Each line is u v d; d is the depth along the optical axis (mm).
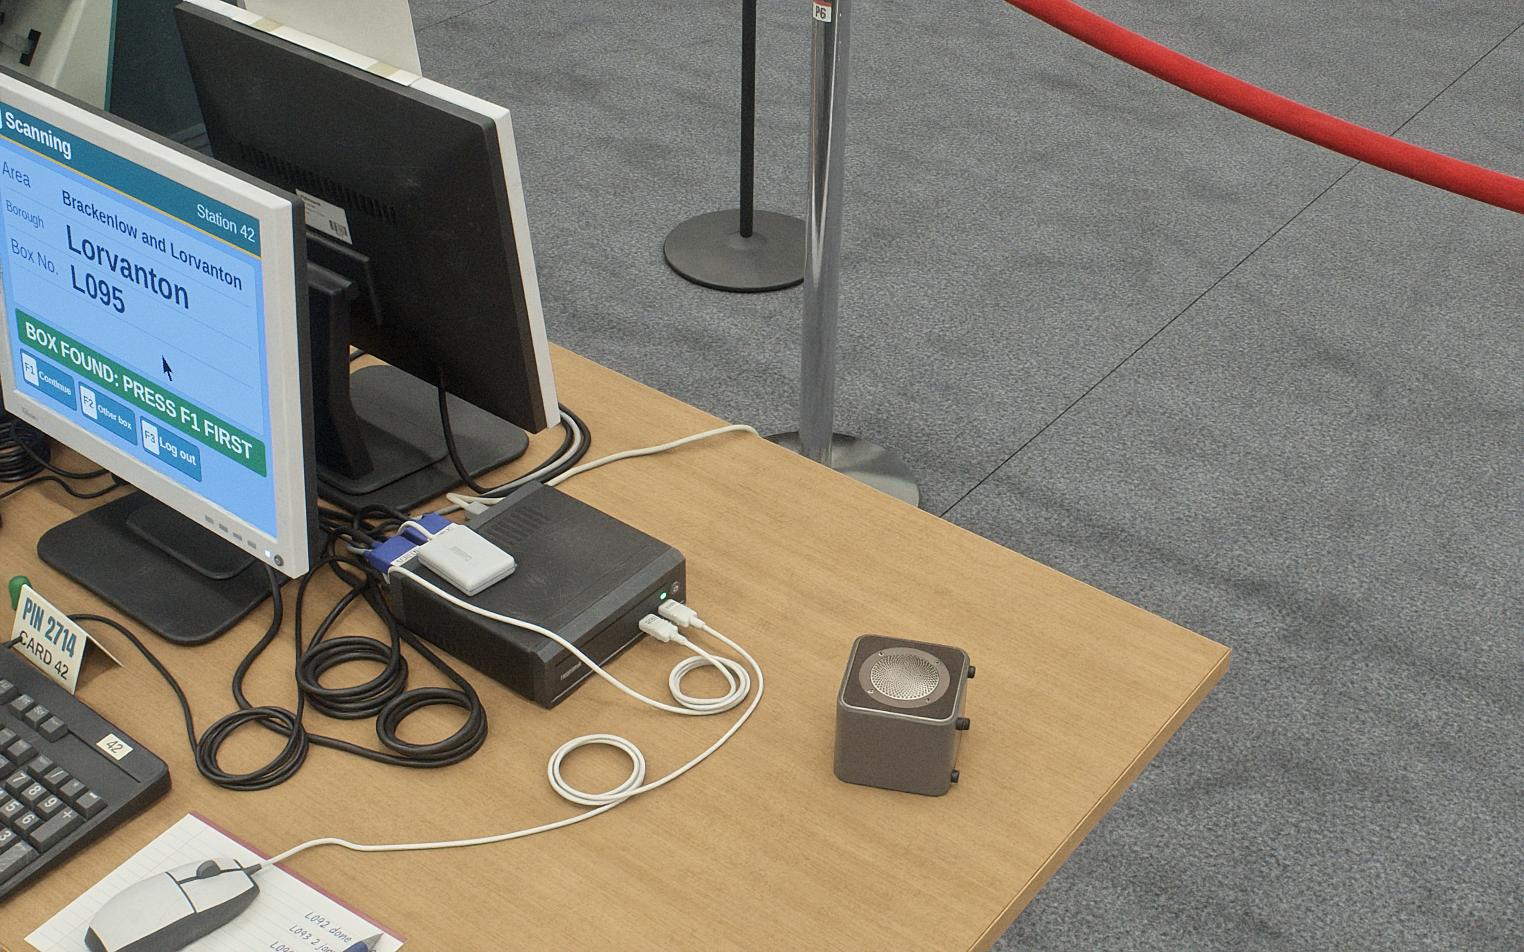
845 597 1599
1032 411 3175
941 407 3168
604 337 3286
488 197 1463
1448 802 2459
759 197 3759
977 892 1334
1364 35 4693
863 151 3961
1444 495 3044
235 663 1482
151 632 1505
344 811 1359
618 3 4563
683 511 1685
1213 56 4513
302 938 1259
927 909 1319
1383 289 3605
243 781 1371
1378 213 3873
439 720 1444
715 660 1497
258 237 1315
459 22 4410
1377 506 3007
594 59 4275
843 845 1364
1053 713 1495
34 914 1260
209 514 1473
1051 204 3812
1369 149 2112
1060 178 3912
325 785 1379
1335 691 2630
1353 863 2359
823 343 2743
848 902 1319
